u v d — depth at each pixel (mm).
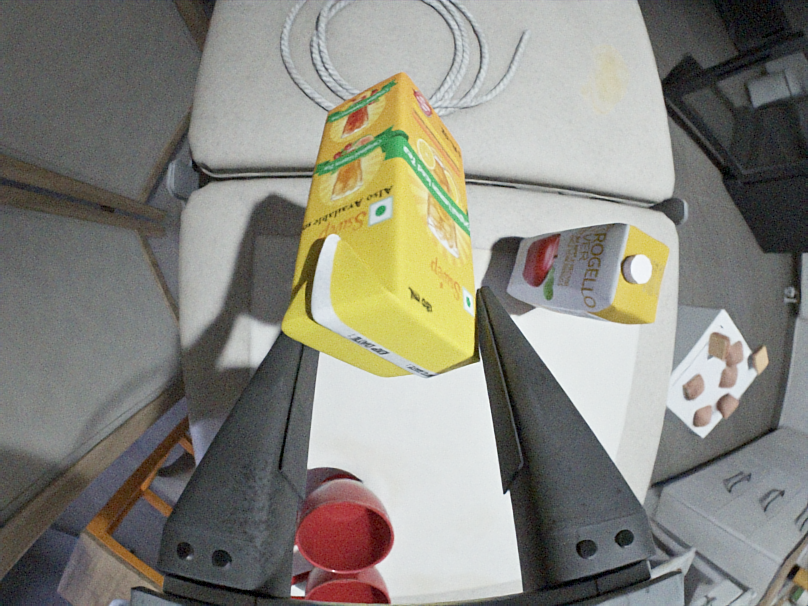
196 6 573
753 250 1428
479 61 426
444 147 153
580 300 300
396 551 452
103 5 335
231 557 68
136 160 719
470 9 418
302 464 104
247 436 94
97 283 569
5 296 310
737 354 637
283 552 80
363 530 403
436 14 411
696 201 1321
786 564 530
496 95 427
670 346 505
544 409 98
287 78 389
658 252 264
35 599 572
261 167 414
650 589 53
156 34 513
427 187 126
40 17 232
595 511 74
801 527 635
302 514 337
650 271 252
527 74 436
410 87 138
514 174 456
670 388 706
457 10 415
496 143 436
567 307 325
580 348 471
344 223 116
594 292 277
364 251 106
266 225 399
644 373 497
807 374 1357
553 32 437
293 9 372
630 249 260
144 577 445
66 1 258
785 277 1517
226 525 74
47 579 707
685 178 1302
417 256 107
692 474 1411
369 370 139
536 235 451
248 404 102
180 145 995
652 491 1359
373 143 126
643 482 521
